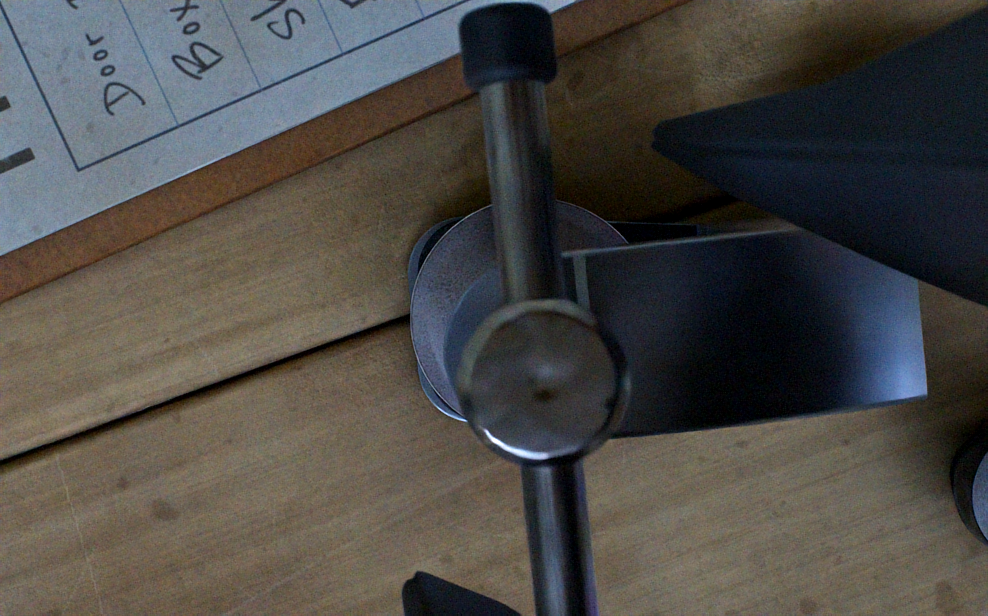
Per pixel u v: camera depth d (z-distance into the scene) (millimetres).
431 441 218
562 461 83
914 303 122
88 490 217
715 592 221
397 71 210
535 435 83
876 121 75
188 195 212
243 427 217
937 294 220
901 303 121
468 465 219
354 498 219
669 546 220
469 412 83
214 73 209
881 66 77
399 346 218
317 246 216
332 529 219
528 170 85
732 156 92
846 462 221
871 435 220
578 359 82
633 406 116
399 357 218
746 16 217
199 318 216
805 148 82
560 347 82
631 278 115
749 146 90
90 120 209
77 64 209
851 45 217
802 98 85
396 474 219
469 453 219
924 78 72
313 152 212
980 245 81
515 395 83
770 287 116
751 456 220
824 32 217
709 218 218
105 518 218
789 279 117
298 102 210
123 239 212
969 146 65
